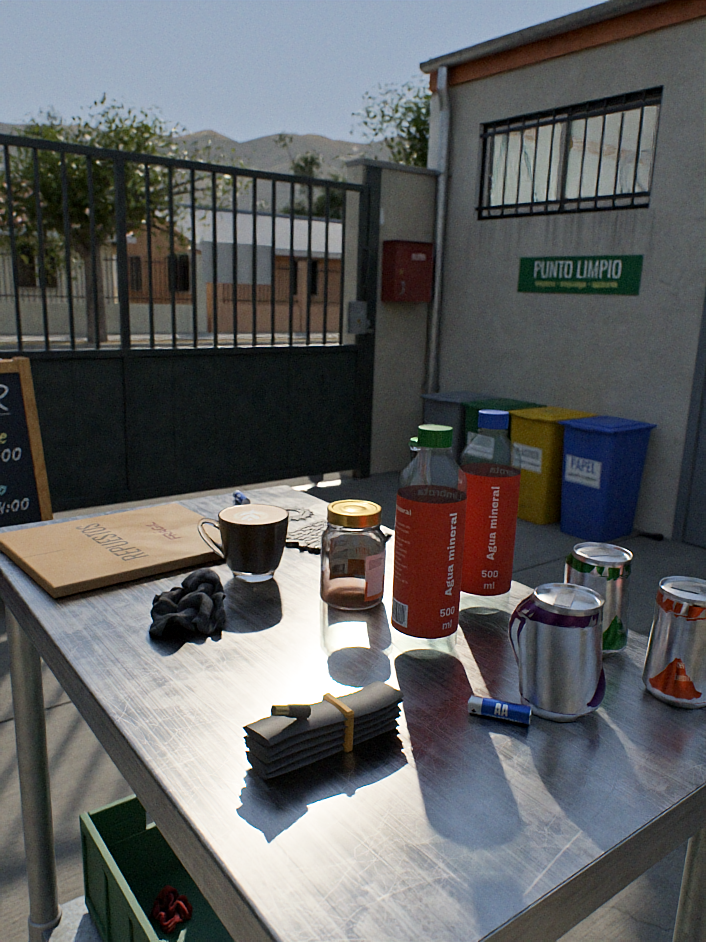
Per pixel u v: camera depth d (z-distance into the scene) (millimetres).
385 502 4261
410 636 688
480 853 456
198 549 925
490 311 4563
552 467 3855
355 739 558
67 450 3624
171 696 619
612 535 3712
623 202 3836
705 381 3536
